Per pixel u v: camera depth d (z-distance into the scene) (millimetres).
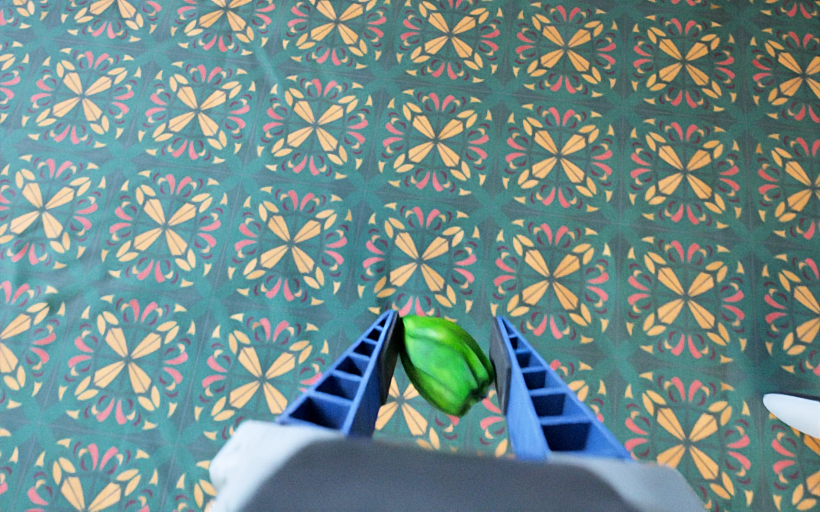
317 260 201
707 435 183
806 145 213
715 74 223
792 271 199
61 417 186
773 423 183
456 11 232
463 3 234
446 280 199
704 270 199
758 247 201
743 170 210
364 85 222
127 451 183
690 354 190
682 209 206
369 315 195
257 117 218
